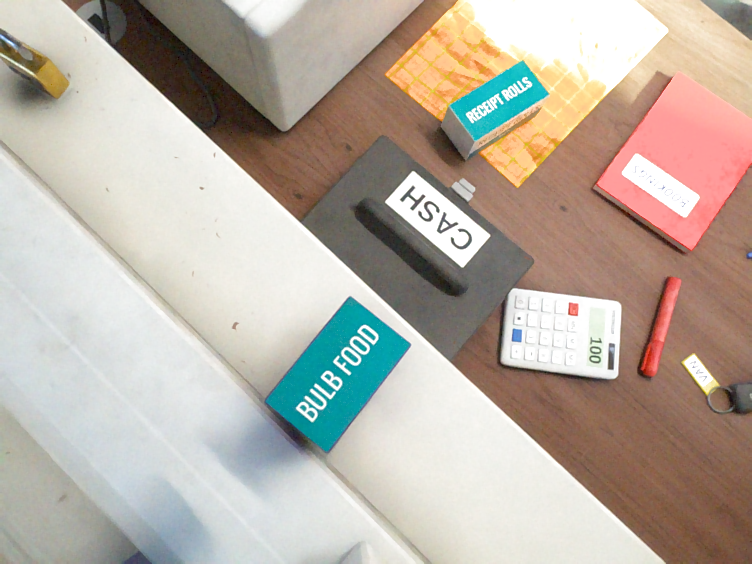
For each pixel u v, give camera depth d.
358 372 0.367
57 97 0.520
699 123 0.815
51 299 0.450
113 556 0.605
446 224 0.729
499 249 0.725
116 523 0.611
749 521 0.734
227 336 0.489
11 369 0.481
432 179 0.740
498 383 0.757
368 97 0.825
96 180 0.511
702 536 0.729
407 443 0.477
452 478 0.473
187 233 0.504
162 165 0.515
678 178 0.800
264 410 0.450
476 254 0.723
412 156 0.811
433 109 0.823
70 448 0.556
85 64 0.530
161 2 0.753
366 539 0.424
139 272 0.497
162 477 0.428
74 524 0.610
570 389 0.758
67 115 0.521
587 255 0.791
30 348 0.443
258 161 0.804
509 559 0.463
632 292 0.783
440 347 0.701
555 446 0.744
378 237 0.724
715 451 0.748
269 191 0.796
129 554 0.606
